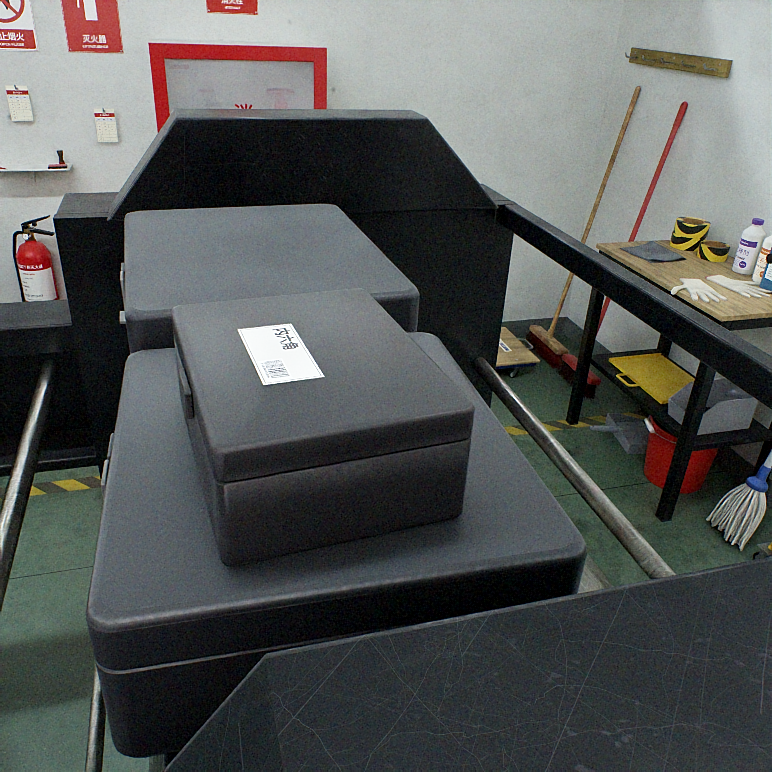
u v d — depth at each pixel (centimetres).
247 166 111.7
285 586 33.1
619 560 232.4
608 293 100.6
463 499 37.6
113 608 31.5
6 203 285.6
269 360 37.9
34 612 203.0
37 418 106.8
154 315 55.5
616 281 98.5
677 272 245.2
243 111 113.4
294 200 116.3
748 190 256.7
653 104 302.3
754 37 247.6
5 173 280.4
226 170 111.1
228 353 38.6
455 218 128.8
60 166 275.7
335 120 112.0
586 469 277.5
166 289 59.7
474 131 324.2
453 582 34.7
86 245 113.6
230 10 274.5
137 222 76.3
